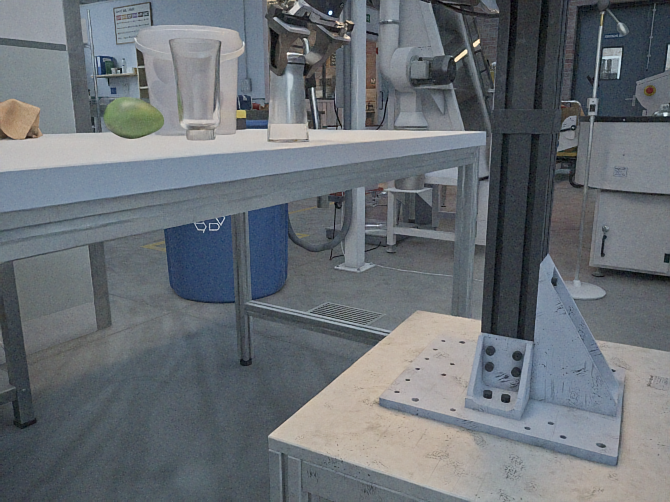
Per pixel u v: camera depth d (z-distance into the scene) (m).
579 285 2.591
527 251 0.626
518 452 0.562
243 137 1.009
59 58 1.909
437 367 0.729
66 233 0.467
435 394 0.659
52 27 1.877
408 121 2.930
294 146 0.704
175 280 2.546
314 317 1.663
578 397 0.622
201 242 2.394
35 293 1.938
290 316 1.696
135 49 8.920
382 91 10.342
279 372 1.801
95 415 1.546
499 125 0.602
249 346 1.849
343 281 2.787
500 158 0.610
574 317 0.659
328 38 0.791
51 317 1.997
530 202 0.614
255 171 0.643
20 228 0.443
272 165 0.667
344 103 2.767
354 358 1.902
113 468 1.313
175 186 0.546
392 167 0.974
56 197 0.445
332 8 0.735
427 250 3.421
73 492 1.230
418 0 2.982
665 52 8.873
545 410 0.622
